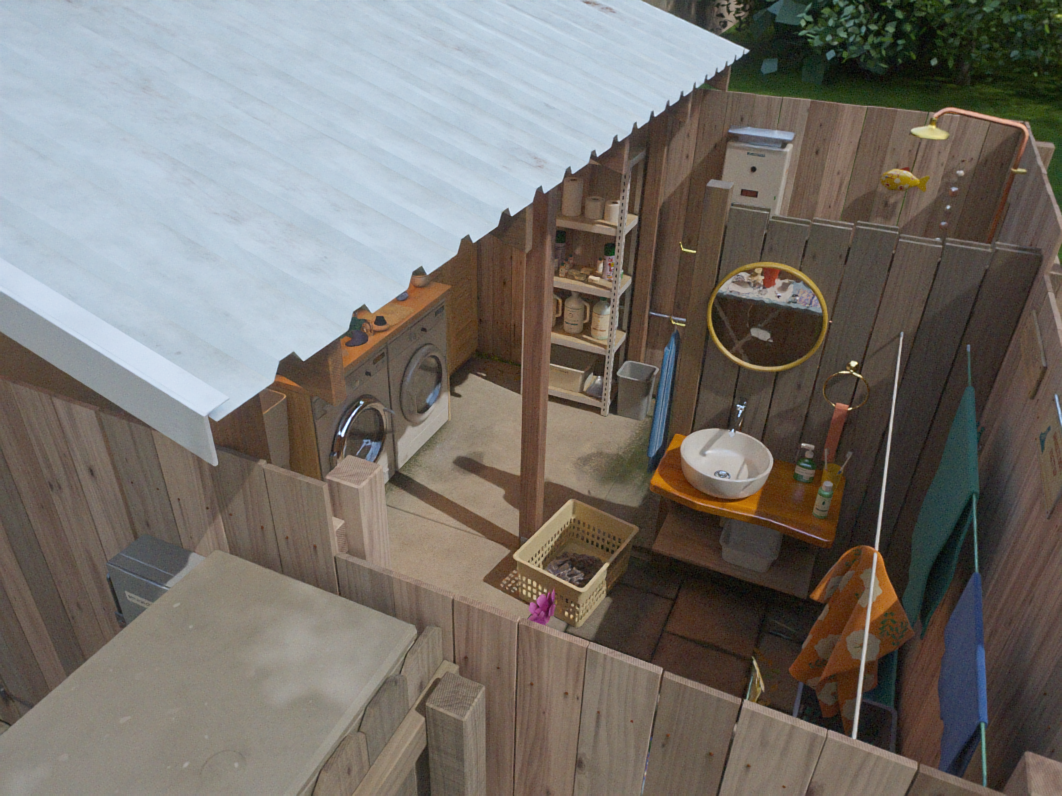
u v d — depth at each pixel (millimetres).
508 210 1910
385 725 1478
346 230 1598
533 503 3785
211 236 1456
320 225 1595
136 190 1485
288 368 1504
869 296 2897
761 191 4212
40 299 1185
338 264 1548
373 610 1586
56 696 1400
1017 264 2646
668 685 1427
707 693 1395
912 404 3021
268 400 3640
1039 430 2103
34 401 1869
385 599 1662
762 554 3481
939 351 2886
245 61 2125
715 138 4328
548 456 4716
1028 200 3127
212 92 1931
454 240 1717
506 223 2154
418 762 1682
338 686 1430
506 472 4576
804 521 3036
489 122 2331
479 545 4055
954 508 2218
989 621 2128
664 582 3862
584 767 1648
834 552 3481
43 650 2587
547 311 3277
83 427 1834
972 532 2596
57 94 1701
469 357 5691
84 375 1188
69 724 1354
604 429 4969
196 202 1557
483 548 4037
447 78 2420
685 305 4872
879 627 1903
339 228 1595
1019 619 1882
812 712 3050
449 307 5121
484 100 2392
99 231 1398
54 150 1517
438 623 1625
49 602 2386
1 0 1927
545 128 2358
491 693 1662
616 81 2985
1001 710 1838
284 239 1555
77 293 1264
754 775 1442
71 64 1819
